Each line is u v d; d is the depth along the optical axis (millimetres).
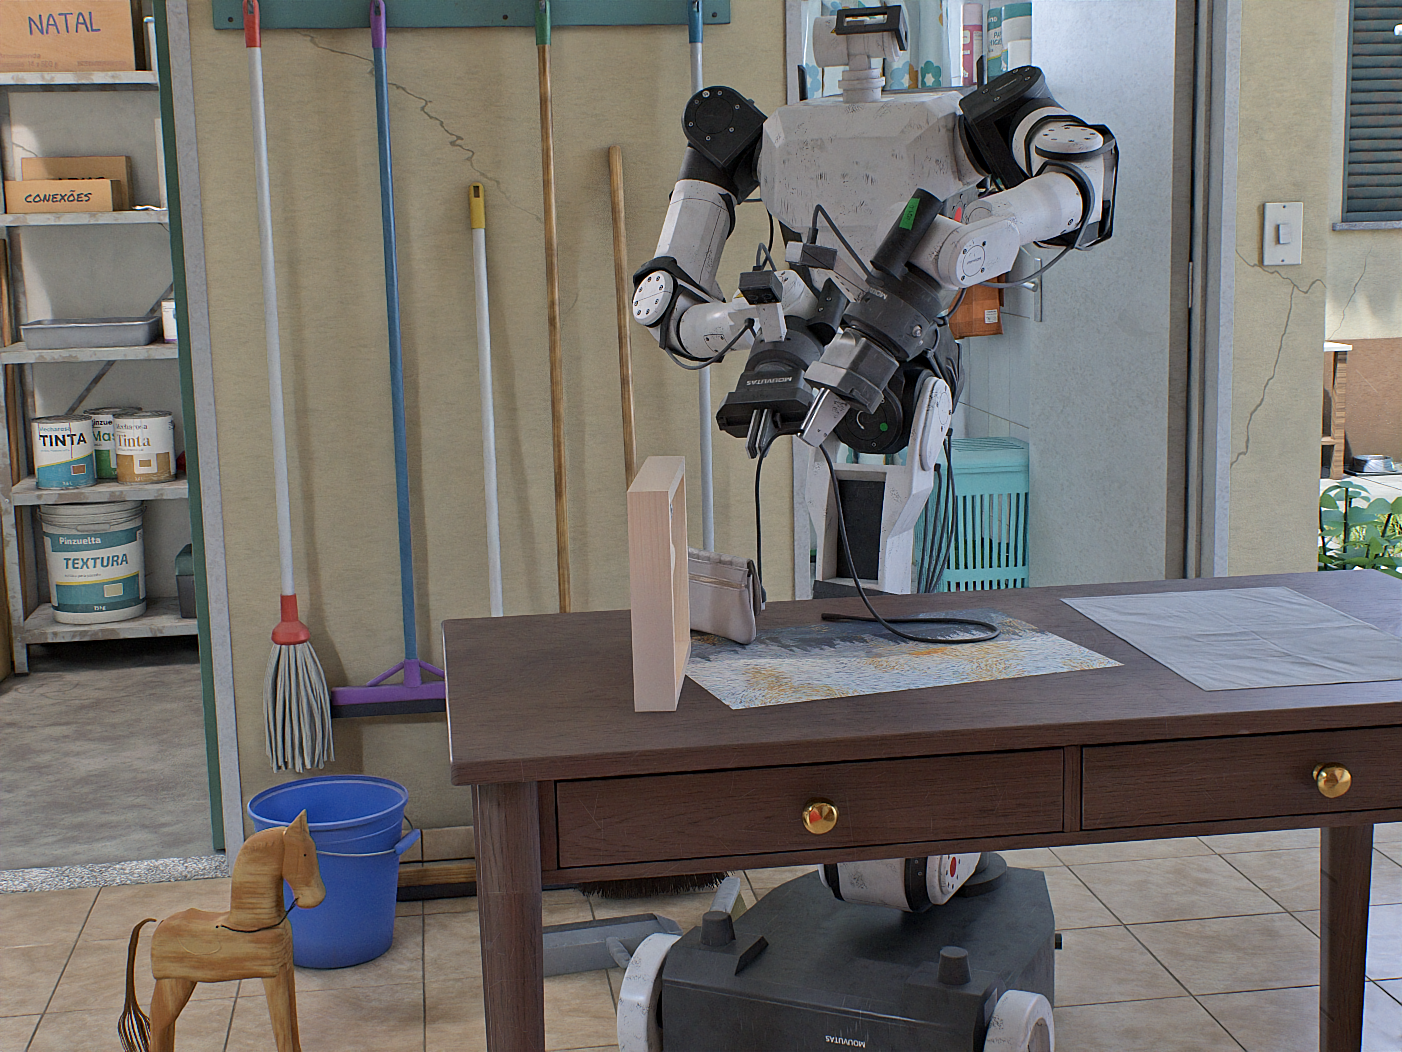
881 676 1921
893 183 2517
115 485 5277
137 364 5537
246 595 3569
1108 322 4197
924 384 2676
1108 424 4228
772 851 1763
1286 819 1835
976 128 2481
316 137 3452
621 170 3514
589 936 3300
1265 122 3704
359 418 3545
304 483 3550
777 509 3690
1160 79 3867
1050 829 1799
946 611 2205
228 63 3410
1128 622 2127
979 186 2672
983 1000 2536
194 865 3716
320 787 3366
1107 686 1864
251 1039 2943
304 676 3494
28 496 5163
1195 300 3833
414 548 3600
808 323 2360
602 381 3600
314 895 2620
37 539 5571
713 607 2090
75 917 3464
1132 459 4107
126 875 3671
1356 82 8231
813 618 2187
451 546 3609
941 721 1757
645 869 1749
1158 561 4002
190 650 5492
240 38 3406
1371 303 8355
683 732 1742
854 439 2687
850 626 2142
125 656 5439
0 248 5406
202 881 3629
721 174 2664
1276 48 3683
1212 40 3724
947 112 2528
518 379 3576
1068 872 3562
